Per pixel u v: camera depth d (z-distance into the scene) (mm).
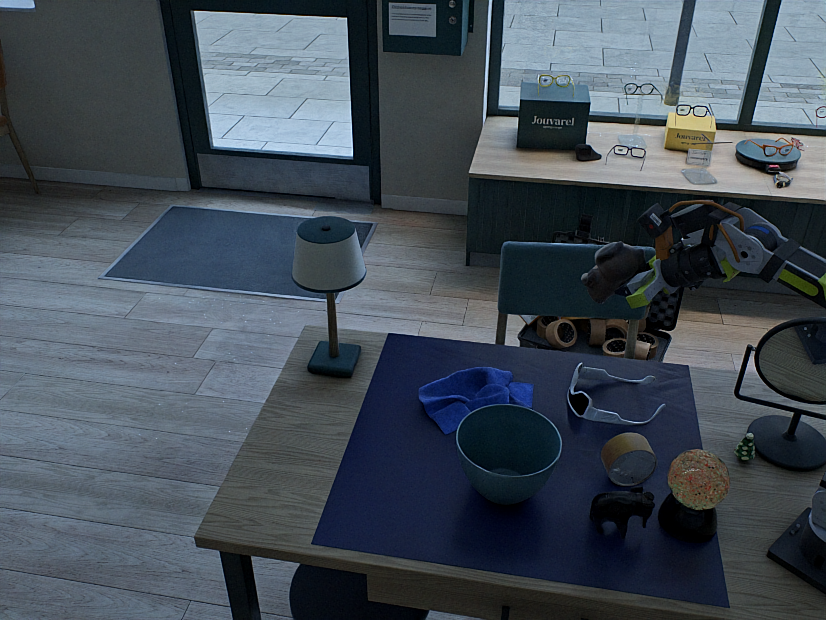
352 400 1648
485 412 1448
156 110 4021
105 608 2097
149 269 3555
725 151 3486
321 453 1517
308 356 1775
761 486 1445
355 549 1326
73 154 4256
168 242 3765
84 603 2110
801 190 3150
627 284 1293
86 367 2965
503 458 1475
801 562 1285
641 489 1329
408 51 3386
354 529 1361
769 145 3291
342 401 1645
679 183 3206
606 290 1368
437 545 1333
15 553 2247
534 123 3451
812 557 1276
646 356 2673
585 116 3404
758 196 3124
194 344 3086
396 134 3851
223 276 3504
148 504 2400
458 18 3274
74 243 3767
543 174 3281
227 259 3630
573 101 3378
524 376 1713
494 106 3845
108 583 2162
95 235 3834
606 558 1310
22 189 4271
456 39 3322
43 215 4012
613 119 3773
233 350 3054
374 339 1829
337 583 1631
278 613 2084
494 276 3513
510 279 2107
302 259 1555
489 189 3342
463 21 3318
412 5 3279
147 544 2273
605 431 1567
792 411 1491
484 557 1312
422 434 1560
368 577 1334
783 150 3370
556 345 2807
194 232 3849
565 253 2052
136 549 2259
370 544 1335
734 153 3467
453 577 1281
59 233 3851
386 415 1608
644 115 3771
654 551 1322
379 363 1752
